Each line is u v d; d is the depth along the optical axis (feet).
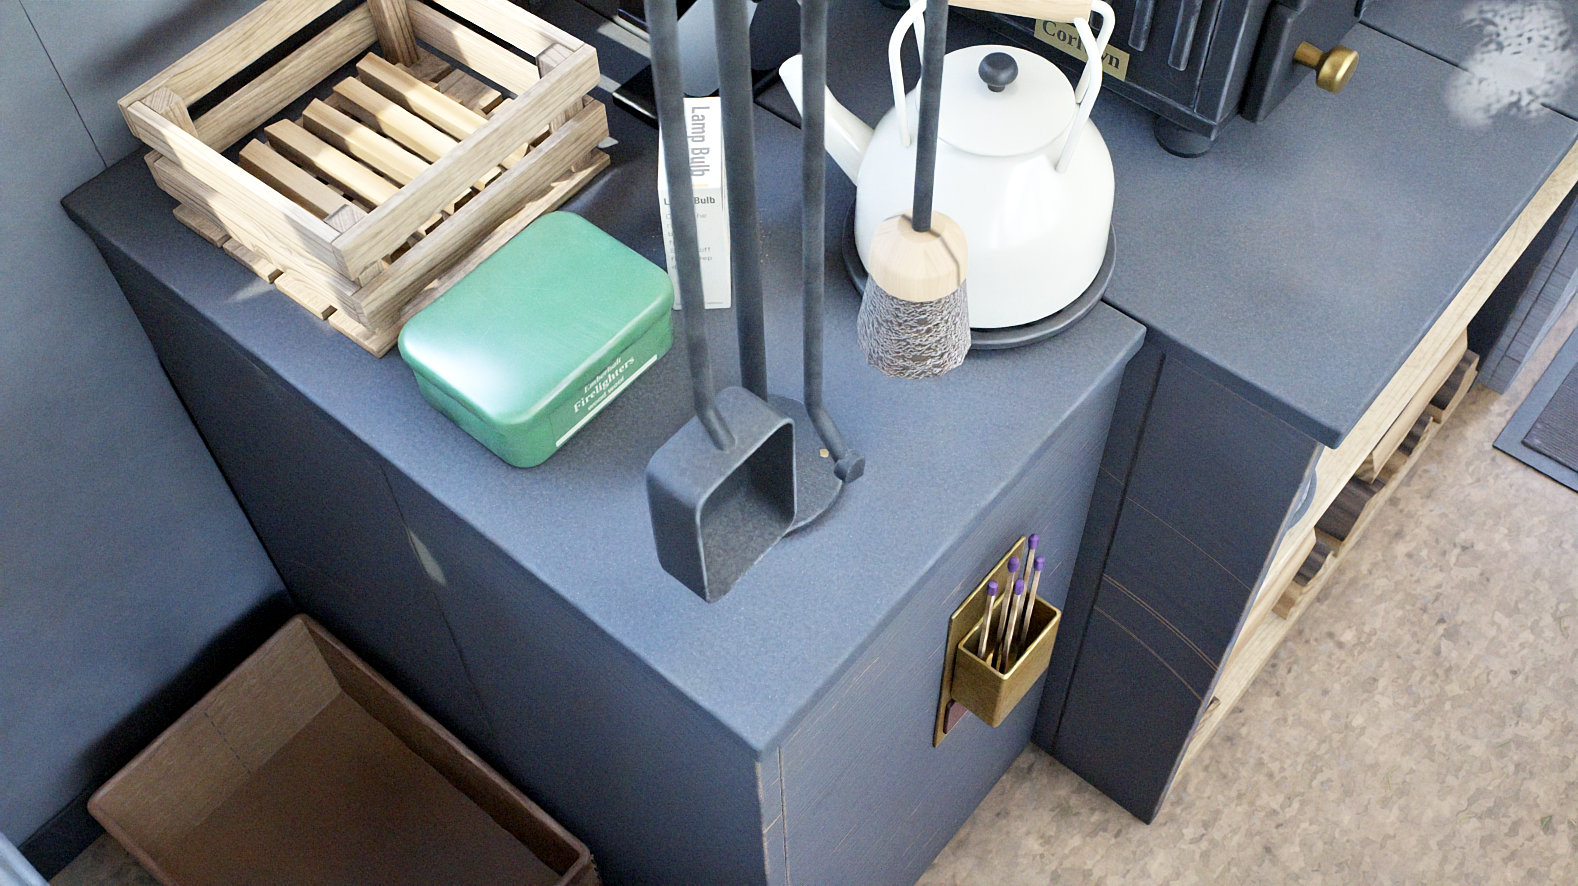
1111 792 4.598
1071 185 2.834
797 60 2.910
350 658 4.412
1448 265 3.149
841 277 3.163
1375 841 4.542
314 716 4.829
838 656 2.658
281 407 3.309
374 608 4.052
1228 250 3.185
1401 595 5.020
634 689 2.905
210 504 4.250
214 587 4.453
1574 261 4.923
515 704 3.672
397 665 4.362
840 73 3.524
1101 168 2.903
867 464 2.890
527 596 2.981
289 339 3.096
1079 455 3.322
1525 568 5.069
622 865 4.075
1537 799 4.607
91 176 3.376
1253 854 4.527
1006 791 4.656
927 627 3.094
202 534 4.290
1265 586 3.641
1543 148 3.338
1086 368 3.012
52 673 4.114
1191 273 3.150
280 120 3.470
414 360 2.835
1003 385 2.992
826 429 2.594
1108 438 3.440
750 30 3.240
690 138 2.914
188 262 3.224
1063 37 3.262
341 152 3.294
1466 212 3.233
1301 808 4.606
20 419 3.578
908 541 2.790
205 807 4.617
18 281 3.372
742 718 2.593
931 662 3.269
